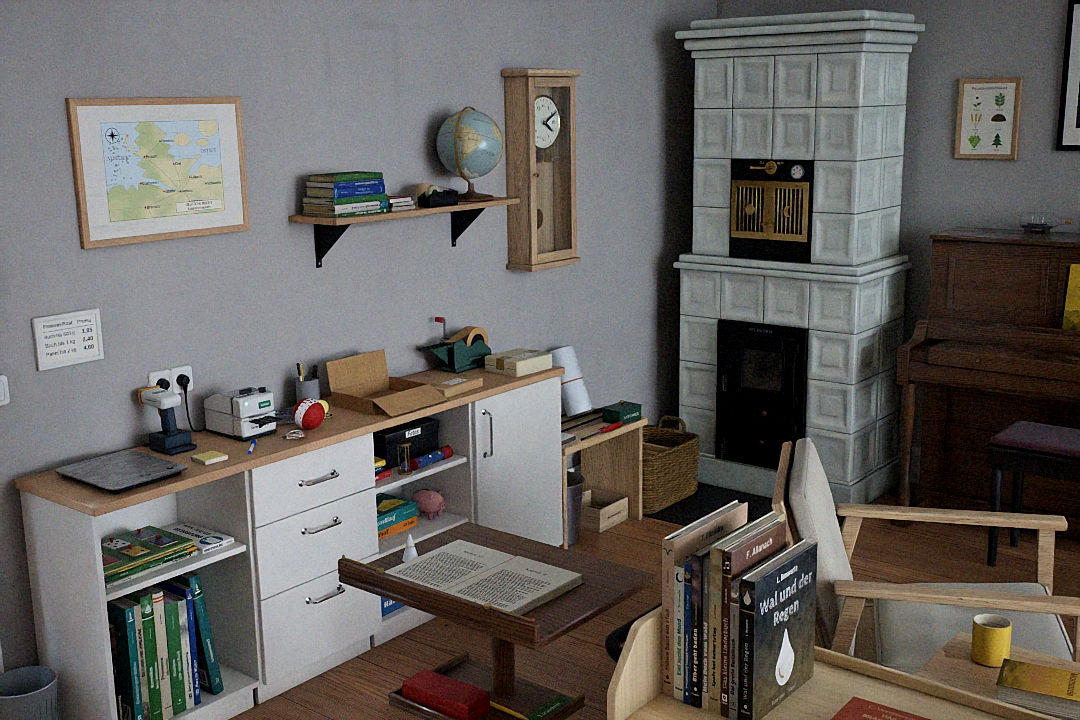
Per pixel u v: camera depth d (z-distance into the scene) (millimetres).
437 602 2089
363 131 4228
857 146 5002
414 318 4541
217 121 3739
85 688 3337
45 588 3382
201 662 3560
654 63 5559
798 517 3119
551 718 2173
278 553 3630
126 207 3534
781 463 3448
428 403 4045
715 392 5609
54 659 3423
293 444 3641
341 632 3877
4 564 3396
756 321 5405
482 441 4302
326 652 3836
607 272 5475
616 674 1882
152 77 3565
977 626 2716
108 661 3244
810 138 5126
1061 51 4969
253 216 3907
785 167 5221
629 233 5573
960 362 4801
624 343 5653
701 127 5458
